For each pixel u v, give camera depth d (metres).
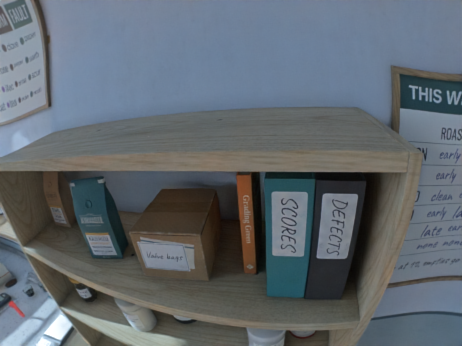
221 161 0.286
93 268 0.524
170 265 0.485
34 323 0.899
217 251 0.582
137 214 0.772
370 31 0.457
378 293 0.307
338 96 0.541
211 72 0.587
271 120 0.422
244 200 0.440
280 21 0.504
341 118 0.408
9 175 0.541
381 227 0.323
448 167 0.507
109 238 0.536
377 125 0.351
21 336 0.843
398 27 0.429
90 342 0.793
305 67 0.534
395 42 0.447
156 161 0.306
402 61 0.461
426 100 0.468
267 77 0.563
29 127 0.822
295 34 0.509
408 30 0.424
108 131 0.507
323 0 0.456
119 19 0.572
